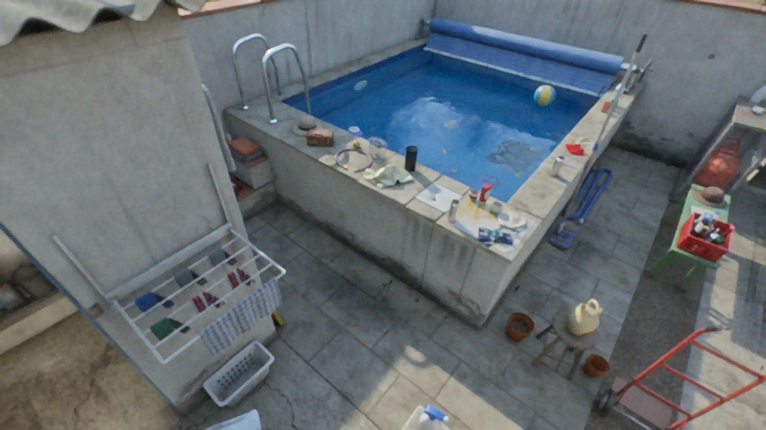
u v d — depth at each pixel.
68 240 1.346
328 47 4.464
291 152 3.356
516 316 2.877
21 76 1.049
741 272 3.451
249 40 3.628
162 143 1.446
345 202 3.205
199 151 1.588
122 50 1.206
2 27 0.970
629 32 4.400
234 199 1.867
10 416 2.385
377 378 2.623
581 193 4.313
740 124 3.543
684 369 2.727
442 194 2.778
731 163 3.900
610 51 4.613
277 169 3.703
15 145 1.108
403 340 2.851
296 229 3.753
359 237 3.358
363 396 2.526
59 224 1.298
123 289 1.588
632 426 2.424
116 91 1.244
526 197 2.775
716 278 3.390
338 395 2.527
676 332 2.957
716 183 3.963
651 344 2.872
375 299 3.134
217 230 1.850
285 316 2.986
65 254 1.361
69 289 1.433
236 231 1.983
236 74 3.530
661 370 2.716
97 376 2.587
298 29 4.013
